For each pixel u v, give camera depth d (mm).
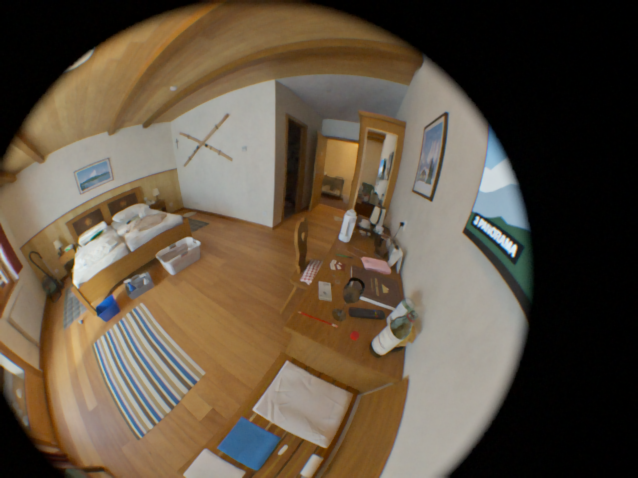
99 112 744
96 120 883
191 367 1091
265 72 938
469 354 114
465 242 216
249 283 1826
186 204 4000
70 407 485
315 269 1192
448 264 309
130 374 955
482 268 133
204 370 1085
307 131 2361
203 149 2568
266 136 1824
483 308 111
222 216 3408
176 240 2187
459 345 161
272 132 1737
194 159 2861
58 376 644
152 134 2329
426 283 447
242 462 348
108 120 1102
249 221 3036
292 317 599
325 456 341
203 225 3120
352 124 2356
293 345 656
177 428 708
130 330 1292
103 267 1421
